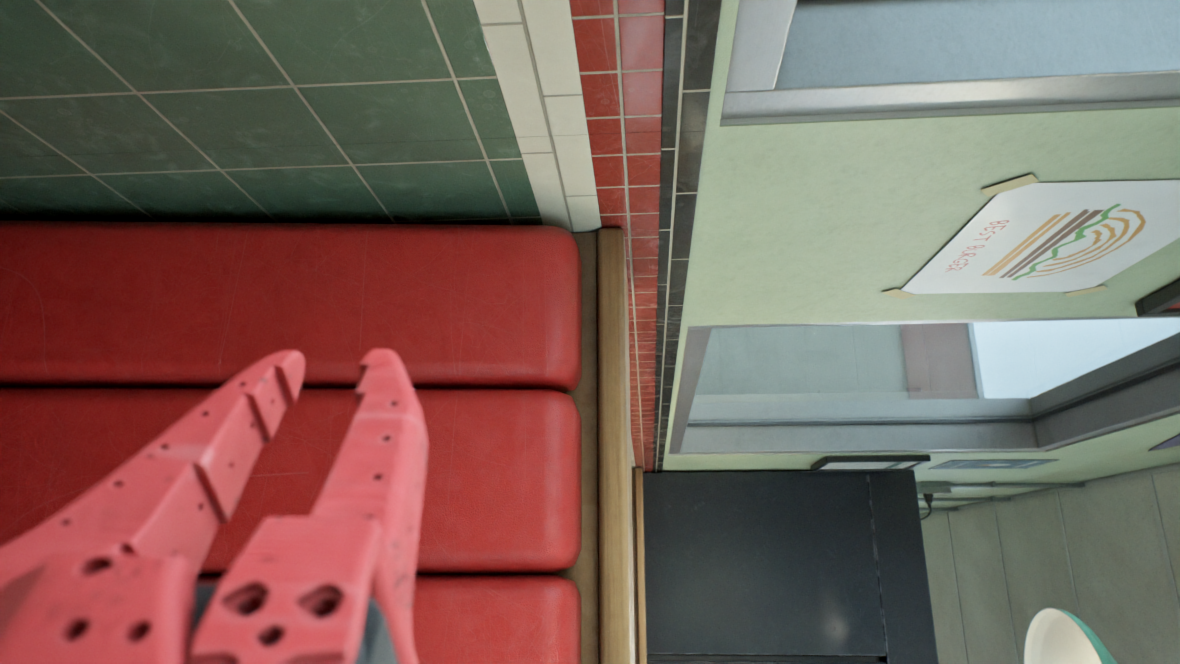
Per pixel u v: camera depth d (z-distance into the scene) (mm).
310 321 655
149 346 646
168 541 136
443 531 607
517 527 609
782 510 2548
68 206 700
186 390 641
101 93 534
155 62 501
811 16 560
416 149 605
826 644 2422
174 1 448
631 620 677
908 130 584
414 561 143
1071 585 3048
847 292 927
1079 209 709
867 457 2271
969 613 4038
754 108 565
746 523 2545
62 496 609
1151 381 1693
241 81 521
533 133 583
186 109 552
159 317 653
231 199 687
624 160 622
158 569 109
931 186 670
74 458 618
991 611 3777
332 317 657
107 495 136
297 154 612
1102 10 544
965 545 4066
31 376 643
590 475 681
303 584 105
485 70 509
